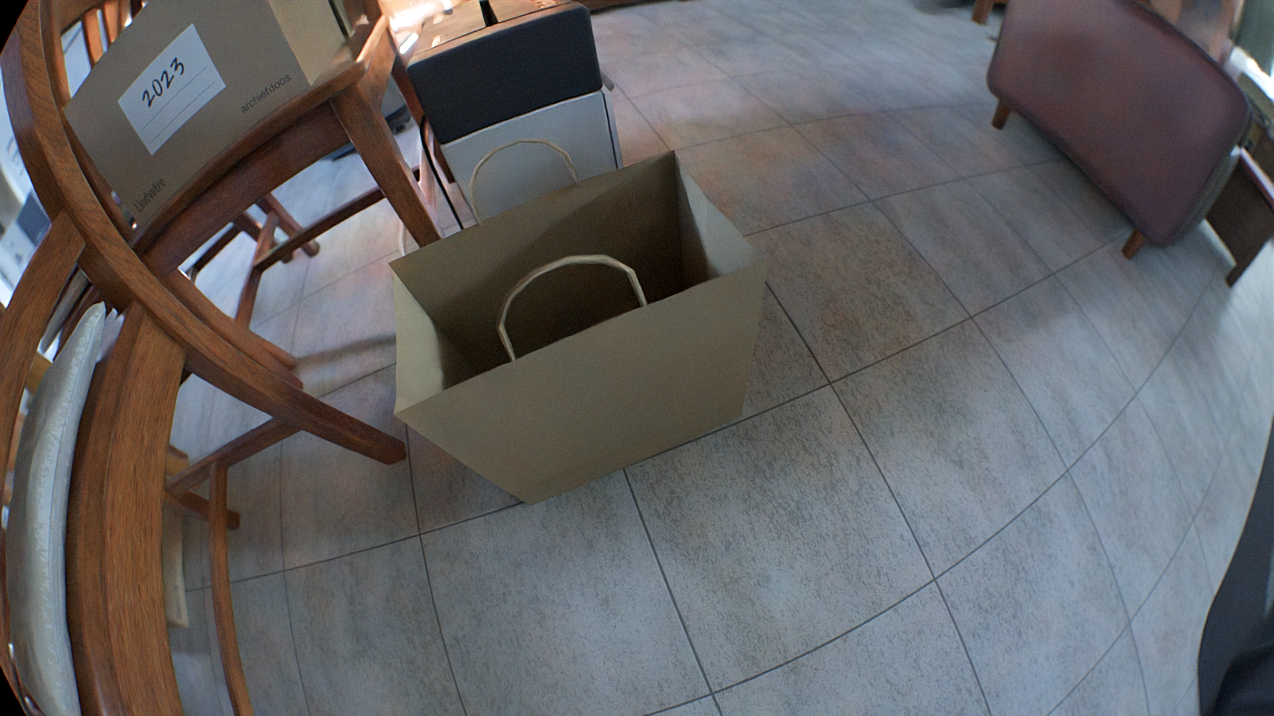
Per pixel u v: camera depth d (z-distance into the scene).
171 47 0.173
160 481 0.188
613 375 0.369
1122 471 0.447
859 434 0.551
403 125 1.140
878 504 0.501
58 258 0.089
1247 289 0.564
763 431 0.567
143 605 0.120
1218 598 0.241
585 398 0.380
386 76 0.491
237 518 0.530
